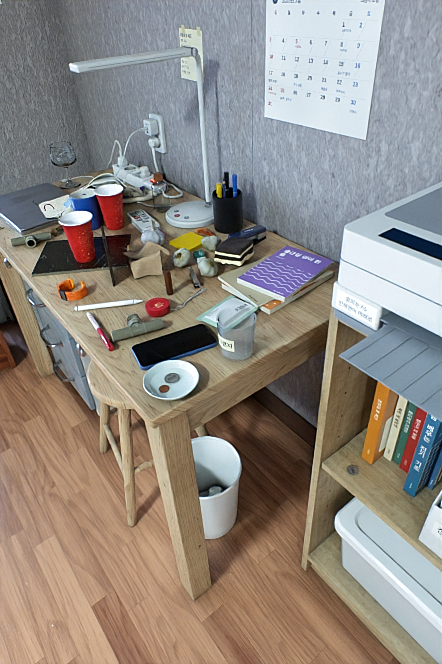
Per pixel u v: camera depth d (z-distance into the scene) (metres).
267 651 1.096
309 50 0.940
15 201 1.467
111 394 1.176
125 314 0.967
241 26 1.061
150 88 1.470
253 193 1.271
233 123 1.220
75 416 1.726
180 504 0.933
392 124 0.863
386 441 0.931
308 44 0.936
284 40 0.979
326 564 1.164
